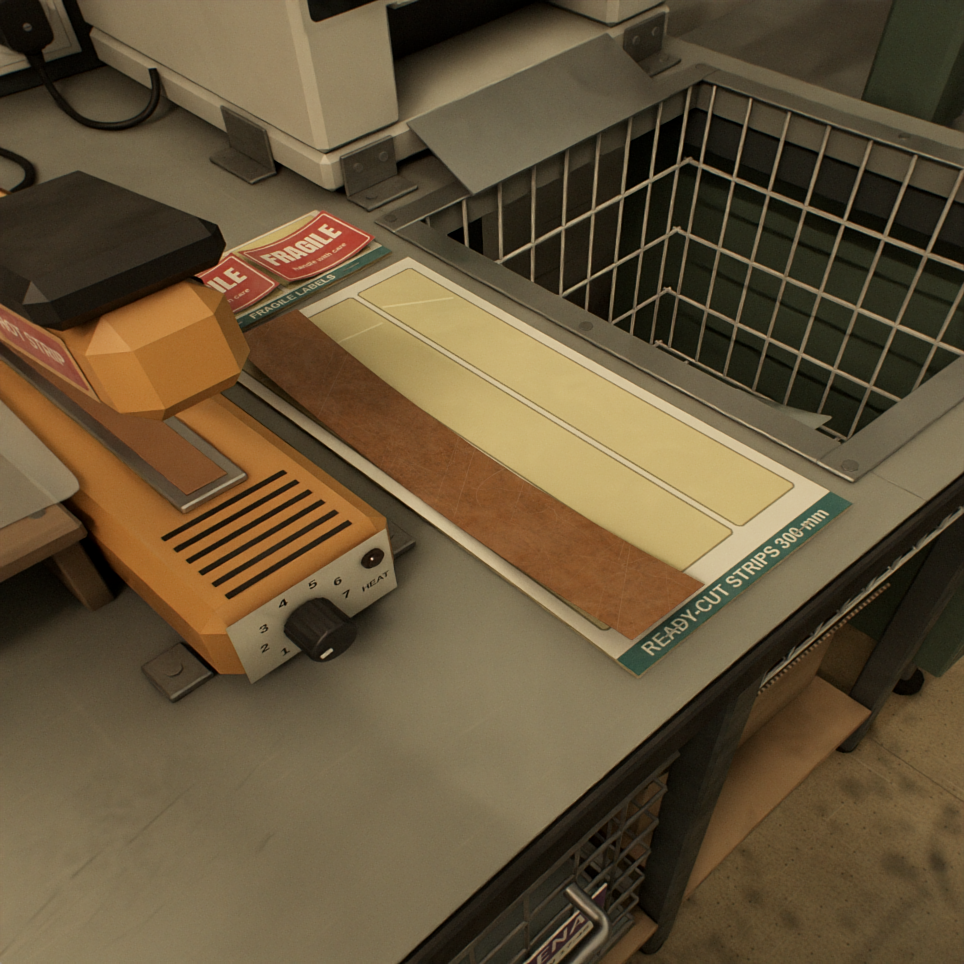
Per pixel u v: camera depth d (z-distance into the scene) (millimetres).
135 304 340
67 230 347
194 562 418
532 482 519
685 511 503
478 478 520
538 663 447
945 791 1277
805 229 984
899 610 1056
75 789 414
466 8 789
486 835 395
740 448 532
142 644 460
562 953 808
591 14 801
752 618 461
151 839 399
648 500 508
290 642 436
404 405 558
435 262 662
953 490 513
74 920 380
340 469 533
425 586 478
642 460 528
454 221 728
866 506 506
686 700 433
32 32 772
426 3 762
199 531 430
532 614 465
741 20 1063
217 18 670
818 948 1157
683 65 836
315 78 641
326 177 695
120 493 446
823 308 1026
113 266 327
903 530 496
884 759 1305
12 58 797
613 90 778
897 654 1103
